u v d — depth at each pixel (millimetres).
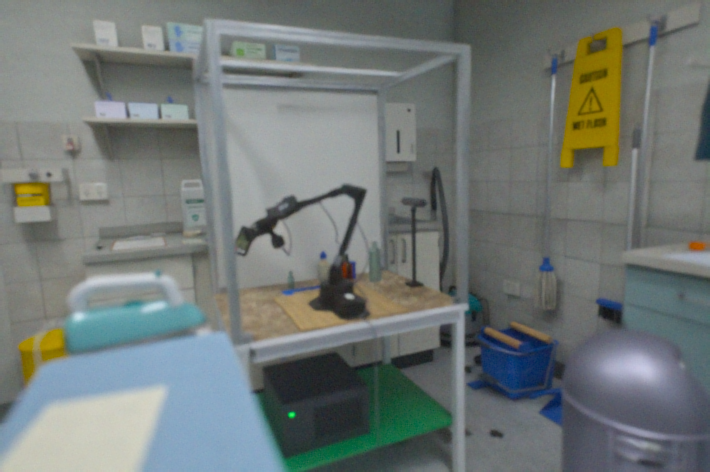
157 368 789
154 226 2383
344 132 1988
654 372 1074
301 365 1763
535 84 2412
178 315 988
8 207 2135
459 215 1535
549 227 2323
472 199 2980
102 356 854
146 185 2359
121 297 1896
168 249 1915
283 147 1886
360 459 1817
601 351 1168
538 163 2437
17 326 2210
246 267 1887
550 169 2275
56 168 2070
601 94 1969
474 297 2881
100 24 1991
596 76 1988
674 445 1043
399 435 1596
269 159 1868
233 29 1150
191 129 2414
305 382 1620
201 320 1022
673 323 1380
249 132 1822
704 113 1314
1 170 1991
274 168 1882
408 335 2525
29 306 2218
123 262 1874
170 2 2303
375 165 2071
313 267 2011
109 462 536
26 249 2184
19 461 550
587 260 2212
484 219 2887
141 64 2269
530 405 2185
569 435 1229
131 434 591
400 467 1762
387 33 2819
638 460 1068
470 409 2162
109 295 1869
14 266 2173
